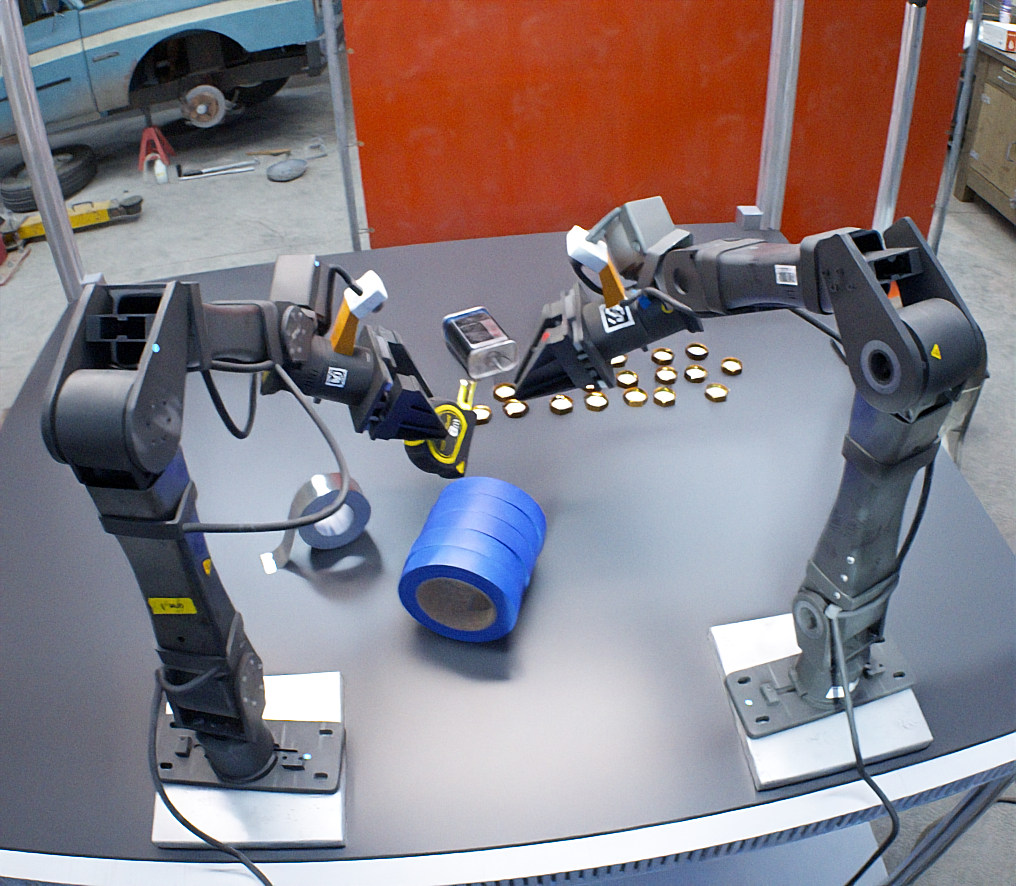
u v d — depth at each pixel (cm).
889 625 82.8
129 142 494.1
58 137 531.4
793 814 67.4
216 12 368.0
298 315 72.8
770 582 88.4
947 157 440.6
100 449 46.5
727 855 68.5
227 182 415.8
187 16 366.0
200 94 404.4
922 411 56.0
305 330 74.8
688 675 79.7
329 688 77.1
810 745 70.7
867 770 69.8
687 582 88.9
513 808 69.1
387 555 92.8
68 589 88.0
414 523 96.6
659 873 125.4
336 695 76.5
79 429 46.1
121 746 72.4
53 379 47.1
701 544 93.1
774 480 100.8
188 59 440.3
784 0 123.6
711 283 67.8
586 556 92.3
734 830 66.7
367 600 87.8
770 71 135.6
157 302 55.0
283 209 381.6
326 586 89.3
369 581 89.9
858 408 56.6
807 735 71.6
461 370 119.6
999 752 69.6
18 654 80.1
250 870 61.2
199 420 112.3
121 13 357.7
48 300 328.0
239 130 486.2
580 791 70.3
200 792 67.5
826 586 66.1
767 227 153.4
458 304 133.6
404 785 70.9
